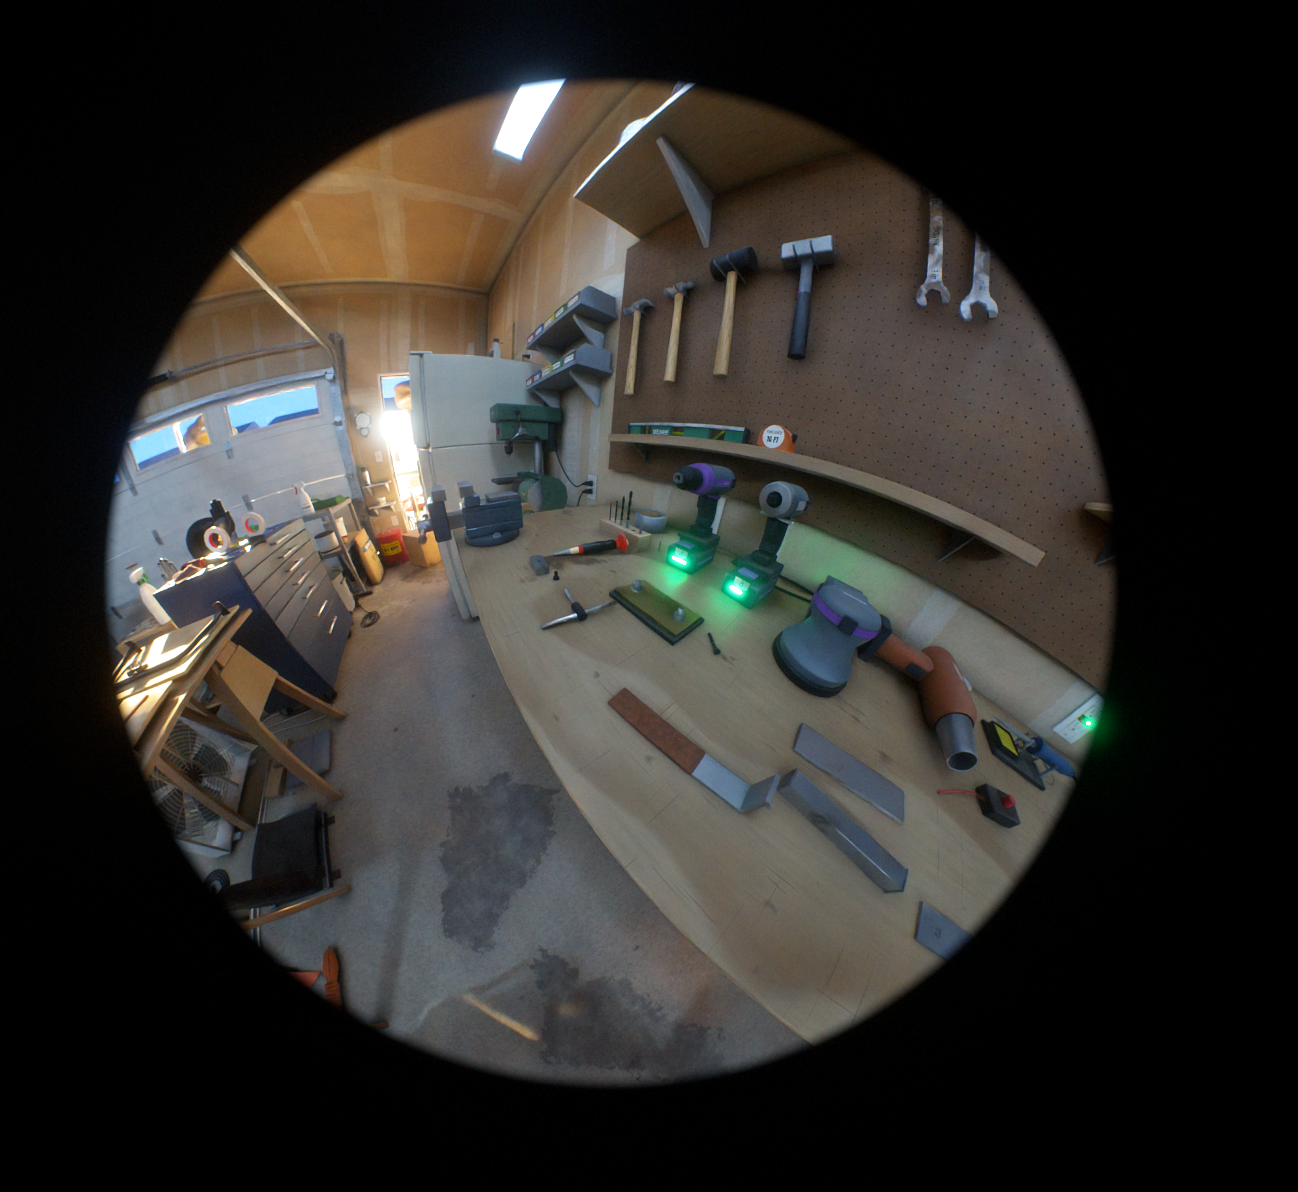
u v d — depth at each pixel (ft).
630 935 1.014
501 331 4.493
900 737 0.493
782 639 0.904
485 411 3.057
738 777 0.494
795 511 0.995
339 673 2.985
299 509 4.113
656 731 0.625
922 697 0.569
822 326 0.752
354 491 5.247
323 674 2.280
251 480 2.638
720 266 0.838
